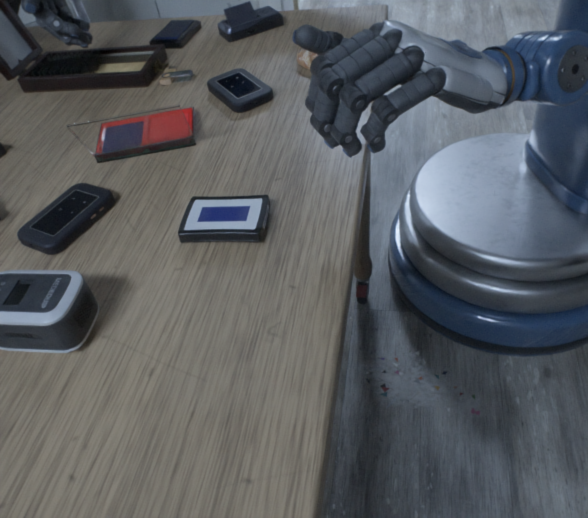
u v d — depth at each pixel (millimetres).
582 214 1218
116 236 619
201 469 409
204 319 513
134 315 529
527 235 1195
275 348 479
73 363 496
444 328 1327
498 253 1169
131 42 1023
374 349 1373
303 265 547
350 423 1239
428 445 1179
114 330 518
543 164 1301
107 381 477
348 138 524
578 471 1100
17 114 872
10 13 929
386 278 1537
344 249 555
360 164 655
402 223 1387
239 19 955
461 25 2629
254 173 671
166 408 450
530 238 1187
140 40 1025
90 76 881
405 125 2076
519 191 1301
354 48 524
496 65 548
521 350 1263
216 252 577
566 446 1138
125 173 709
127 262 585
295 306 510
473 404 1232
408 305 1412
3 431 455
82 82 892
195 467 410
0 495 415
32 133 820
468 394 1251
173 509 390
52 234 612
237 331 498
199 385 462
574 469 1104
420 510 1087
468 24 2626
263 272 547
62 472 422
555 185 1261
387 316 1441
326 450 416
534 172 1336
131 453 425
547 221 1217
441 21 2690
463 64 517
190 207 609
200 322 511
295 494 386
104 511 396
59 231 614
